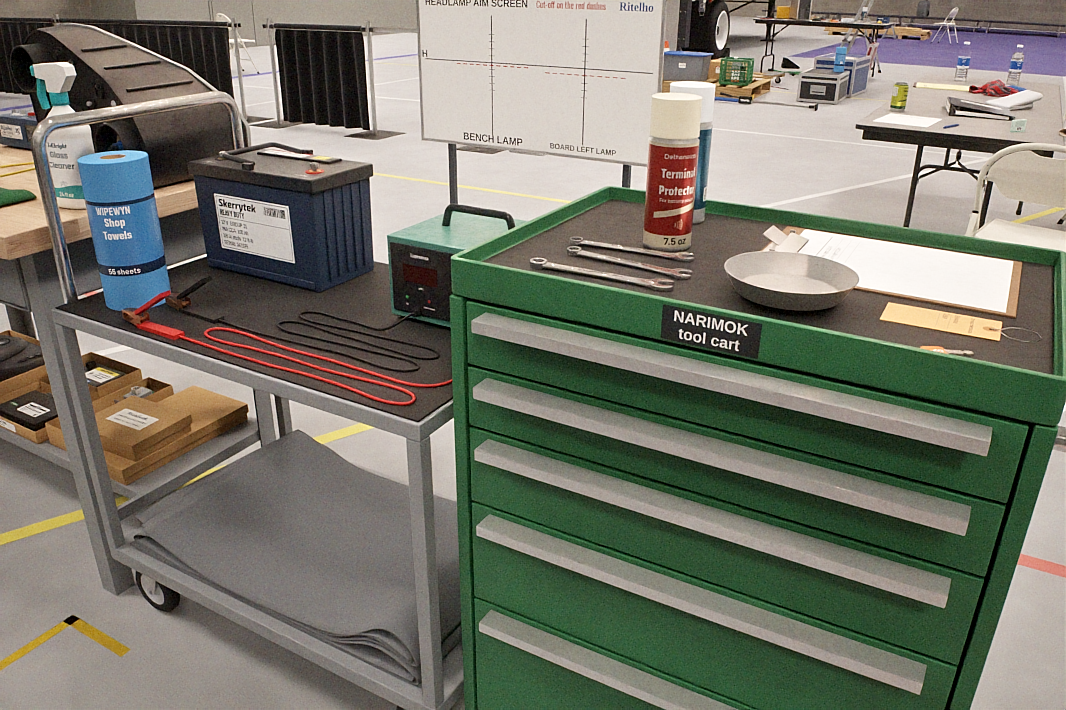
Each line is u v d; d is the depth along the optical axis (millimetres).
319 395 1218
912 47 17710
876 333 887
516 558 1179
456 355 1098
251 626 1552
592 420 986
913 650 925
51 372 1657
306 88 7417
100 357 2422
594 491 1022
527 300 1010
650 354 937
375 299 1561
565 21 2908
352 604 1534
